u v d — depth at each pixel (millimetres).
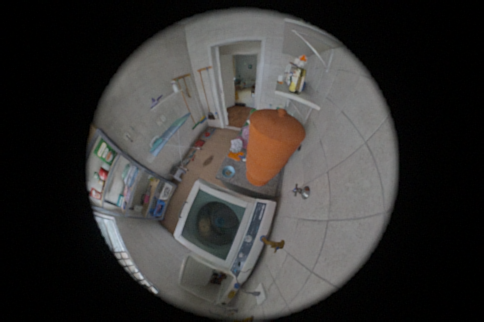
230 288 216
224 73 1790
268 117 247
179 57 472
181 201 1376
